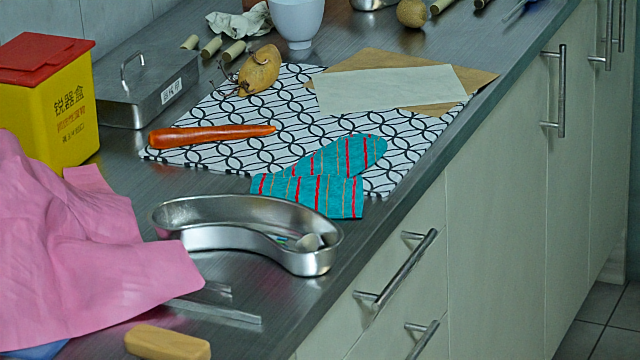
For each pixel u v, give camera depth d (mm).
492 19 2396
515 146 2438
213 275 1738
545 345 2812
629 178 3279
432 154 1982
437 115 2075
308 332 1668
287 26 2292
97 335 1638
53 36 2006
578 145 2816
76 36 2280
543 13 2406
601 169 3016
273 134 2055
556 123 2535
